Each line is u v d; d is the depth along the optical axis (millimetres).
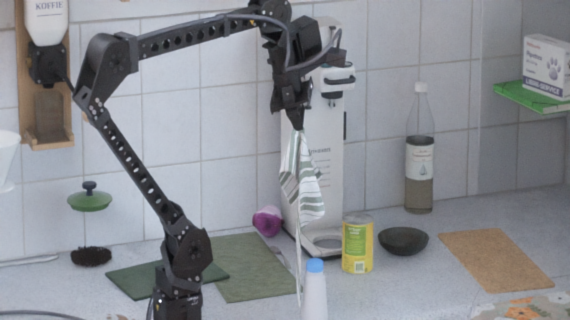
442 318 3551
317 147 3893
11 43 3709
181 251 3337
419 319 3530
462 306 3572
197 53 3881
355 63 4040
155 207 3313
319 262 3469
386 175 4140
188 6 3856
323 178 3917
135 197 3901
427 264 3798
